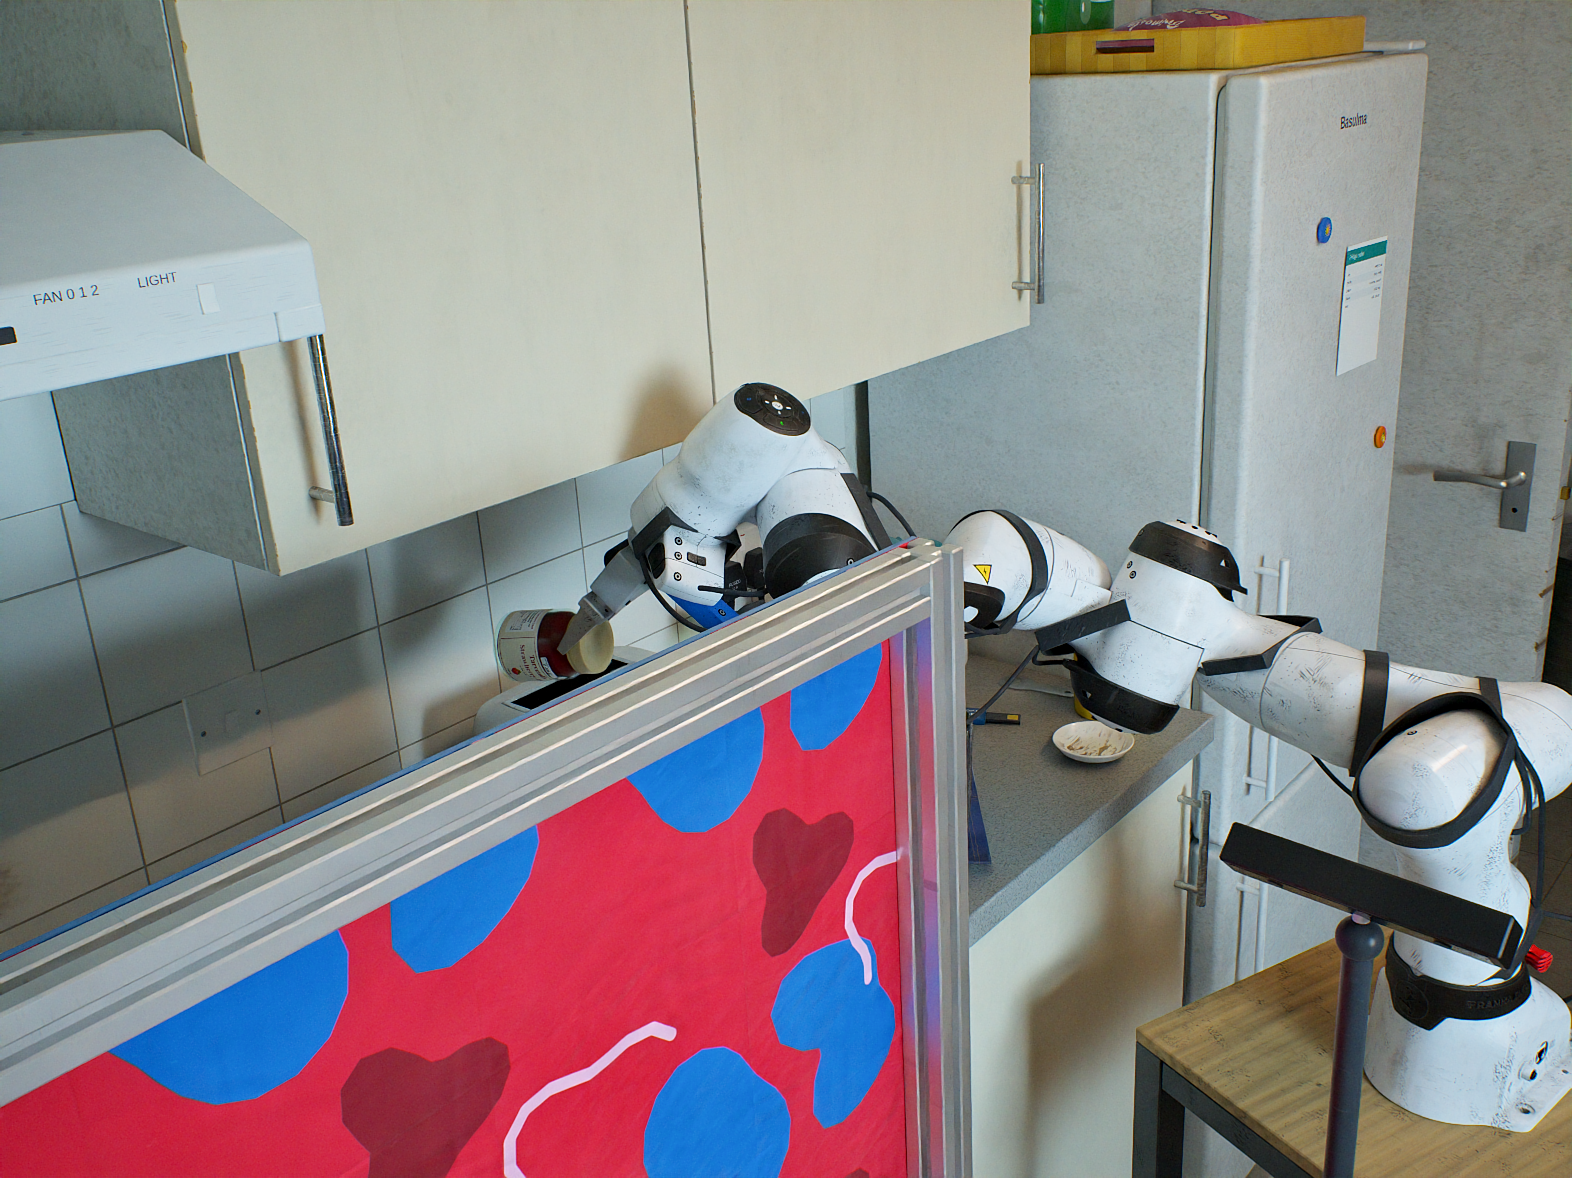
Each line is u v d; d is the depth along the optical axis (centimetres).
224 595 147.7
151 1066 69.4
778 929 104.5
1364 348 207.0
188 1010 70.3
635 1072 95.7
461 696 173.4
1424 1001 136.8
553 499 178.7
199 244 92.7
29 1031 60.4
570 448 135.9
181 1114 71.1
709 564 136.3
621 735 83.2
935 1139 121.0
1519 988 136.0
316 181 111.5
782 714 100.3
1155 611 146.3
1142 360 187.9
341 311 115.2
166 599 143.1
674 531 135.1
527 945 86.3
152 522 126.2
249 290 94.2
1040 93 185.9
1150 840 191.2
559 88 127.4
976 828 169.8
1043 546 148.1
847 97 156.8
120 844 144.1
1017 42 179.1
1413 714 133.1
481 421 127.5
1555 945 295.6
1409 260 215.2
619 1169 96.4
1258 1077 145.7
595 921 90.2
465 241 122.9
